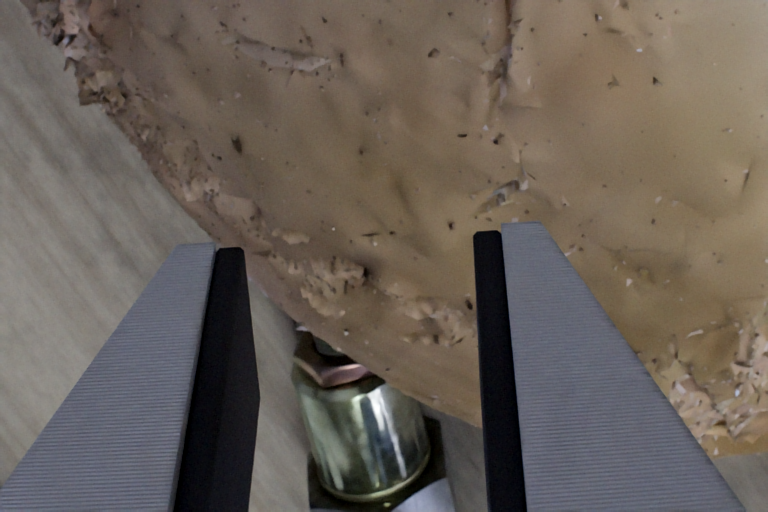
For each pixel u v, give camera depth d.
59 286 0.453
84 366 0.466
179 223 0.420
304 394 0.388
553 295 0.116
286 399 0.436
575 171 0.241
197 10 0.256
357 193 0.261
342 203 0.265
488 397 0.108
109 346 0.115
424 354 0.291
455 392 0.299
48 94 0.417
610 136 0.235
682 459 0.100
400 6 0.233
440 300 0.272
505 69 0.236
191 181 0.287
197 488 0.102
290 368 0.429
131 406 0.108
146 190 0.419
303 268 0.284
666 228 0.244
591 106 0.233
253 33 0.251
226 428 0.111
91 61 0.286
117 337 0.116
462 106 0.240
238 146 0.269
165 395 0.109
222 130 0.270
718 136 0.231
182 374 0.111
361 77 0.244
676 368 0.268
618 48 0.226
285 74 0.252
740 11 0.217
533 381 0.108
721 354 0.263
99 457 0.104
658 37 0.223
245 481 0.119
